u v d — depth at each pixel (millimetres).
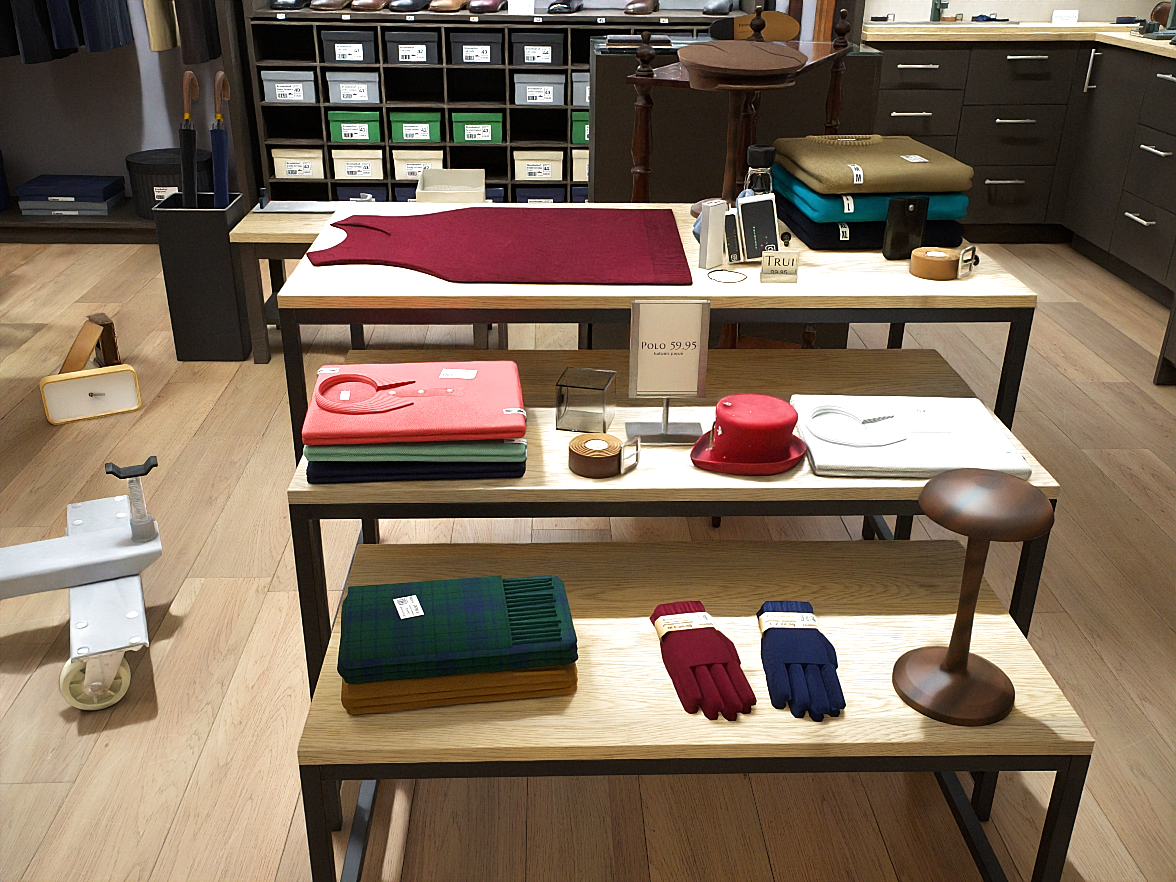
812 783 1913
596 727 1368
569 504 1560
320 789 1351
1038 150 4872
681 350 1654
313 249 1971
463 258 1900
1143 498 2869
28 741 1992
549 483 1562
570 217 2166
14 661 2200
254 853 1760
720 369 1963
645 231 2076
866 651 1516
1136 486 2929
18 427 3181
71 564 2150
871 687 1446
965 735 1365
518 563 1710
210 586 2447
